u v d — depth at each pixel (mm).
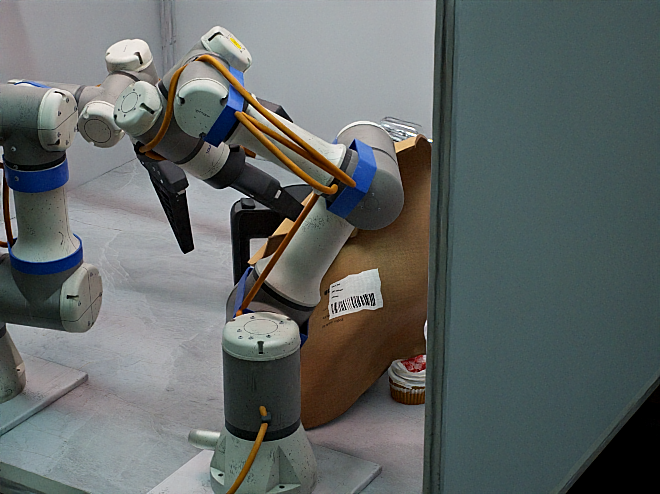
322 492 1875
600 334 1932
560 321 1799
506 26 1499
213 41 1793
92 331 2288
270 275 1893
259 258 2091
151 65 2154
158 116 1811
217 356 2216
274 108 1917
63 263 1963
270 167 2899
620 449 3246
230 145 1892
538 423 1807
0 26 2552
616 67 1783
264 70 2860
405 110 2733
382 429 2031
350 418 2057
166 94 1813
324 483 1893
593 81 1730
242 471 1782
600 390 1978
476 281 1565
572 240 1778
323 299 2068
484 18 1453
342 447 1990
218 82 1700
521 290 1675
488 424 1674
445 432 1581
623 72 1807
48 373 2148
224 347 1806
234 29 2864
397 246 2037
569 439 1914
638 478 3168
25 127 1876
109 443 1999
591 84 1726
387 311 2034
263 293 1893
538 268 1704
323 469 1922
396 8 2671
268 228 2262
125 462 1957
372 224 1765
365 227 1769
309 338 2056
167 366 2189
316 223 1868
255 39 2847
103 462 1957
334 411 2040
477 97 1476
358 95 2773
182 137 1840
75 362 2200
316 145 1745
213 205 2730
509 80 1532
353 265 2046
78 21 2718
